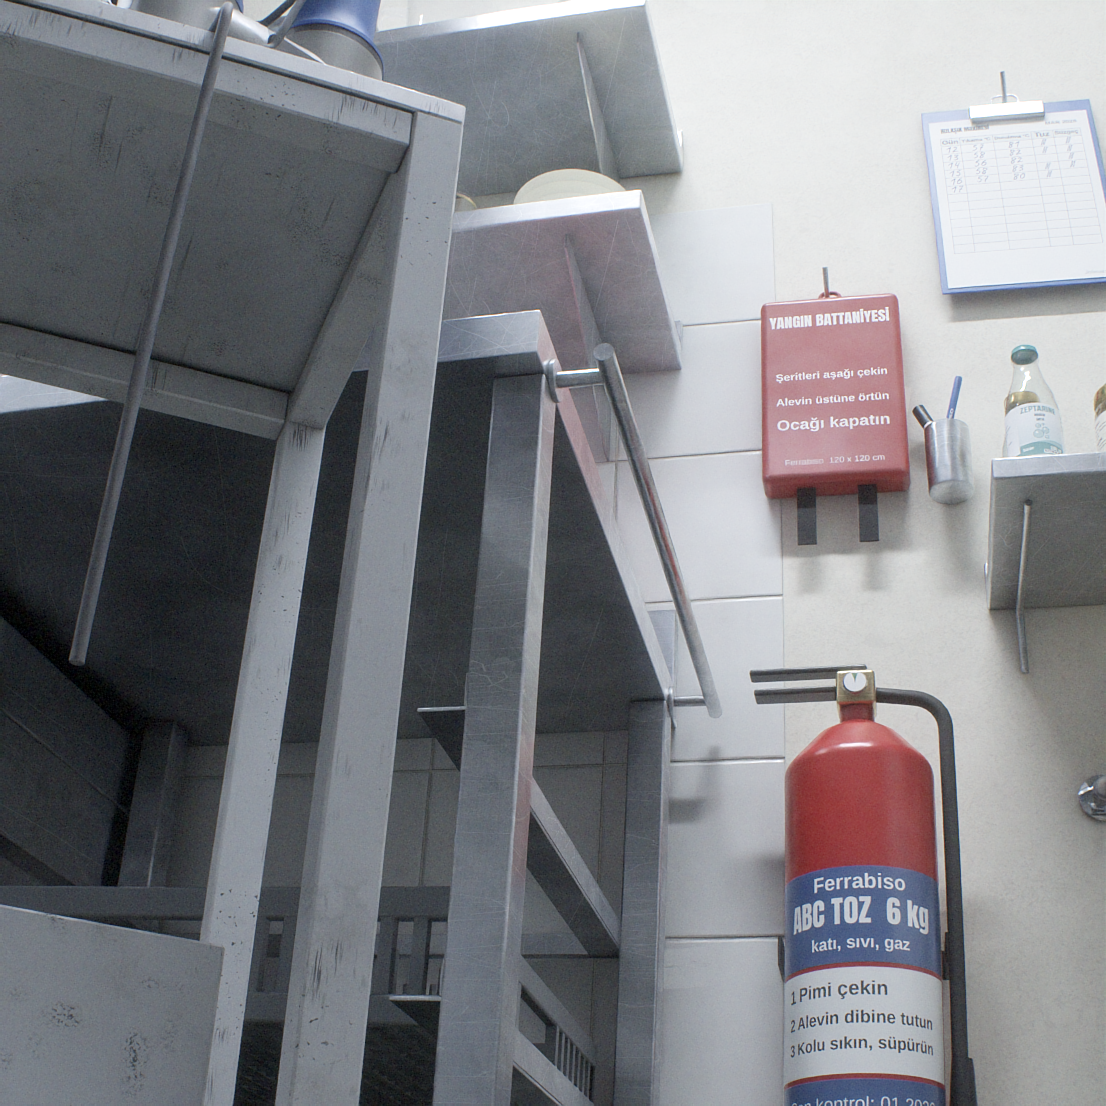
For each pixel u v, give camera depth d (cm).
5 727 153.8
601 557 139.7
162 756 178.2
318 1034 64.8
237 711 103.6
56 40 81.4
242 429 114.0
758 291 196.0
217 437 126.7
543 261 177.0
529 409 114.5
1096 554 155.8
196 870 179.4
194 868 179.6
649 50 189.2
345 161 92.2
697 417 189.7
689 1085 153.9
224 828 98.9
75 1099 66.0
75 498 136.8
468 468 128.3
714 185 206.2
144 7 101.3
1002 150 194.9
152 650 163.7
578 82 195.1
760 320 194.1
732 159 207.5
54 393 124.7
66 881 148.2
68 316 107.5
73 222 98.5
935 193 194.3
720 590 178.2
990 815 158.3
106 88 83.9
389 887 109.3
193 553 144.4
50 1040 66.7
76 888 115.6
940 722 154.5
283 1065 65.8
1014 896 153.9
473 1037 94.2
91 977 68.4
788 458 178.6
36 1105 65.4
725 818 165.7
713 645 175.3
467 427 123.0
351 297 99.5
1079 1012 147.0
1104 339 180.0
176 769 179.5
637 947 153.7
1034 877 154.2
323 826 68.7
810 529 175.8
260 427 113.6
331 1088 64.1
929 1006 138.7
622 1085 147.8
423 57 193.1
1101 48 200.6
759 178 204.8
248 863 98.5
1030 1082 145.3
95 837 170.2
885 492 177.8
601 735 173.9
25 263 102.5
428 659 160.8
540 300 183.4
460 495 132.1
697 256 201.1
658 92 195.5
